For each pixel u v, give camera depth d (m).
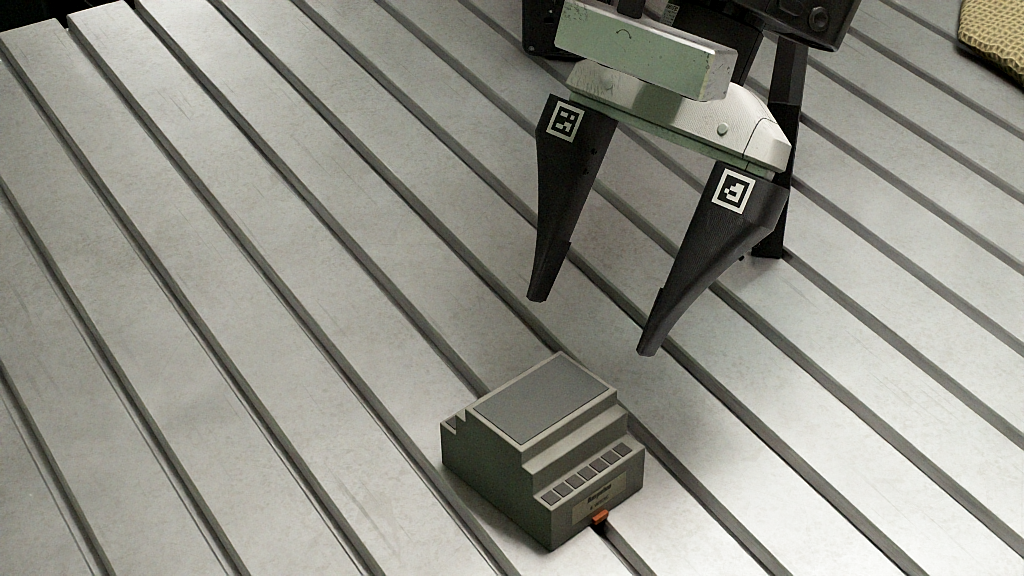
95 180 1.090
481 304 0.960
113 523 0.817
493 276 0.984
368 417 0.880
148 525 0.816
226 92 1.167
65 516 0.838
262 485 0.838
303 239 1.017
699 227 0.767
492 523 0.813
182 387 0.902
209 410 0.886
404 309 0.973
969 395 0.890
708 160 1.085
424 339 0.935
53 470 0.866
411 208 1.064
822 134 1.121
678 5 0.771
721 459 0.849
